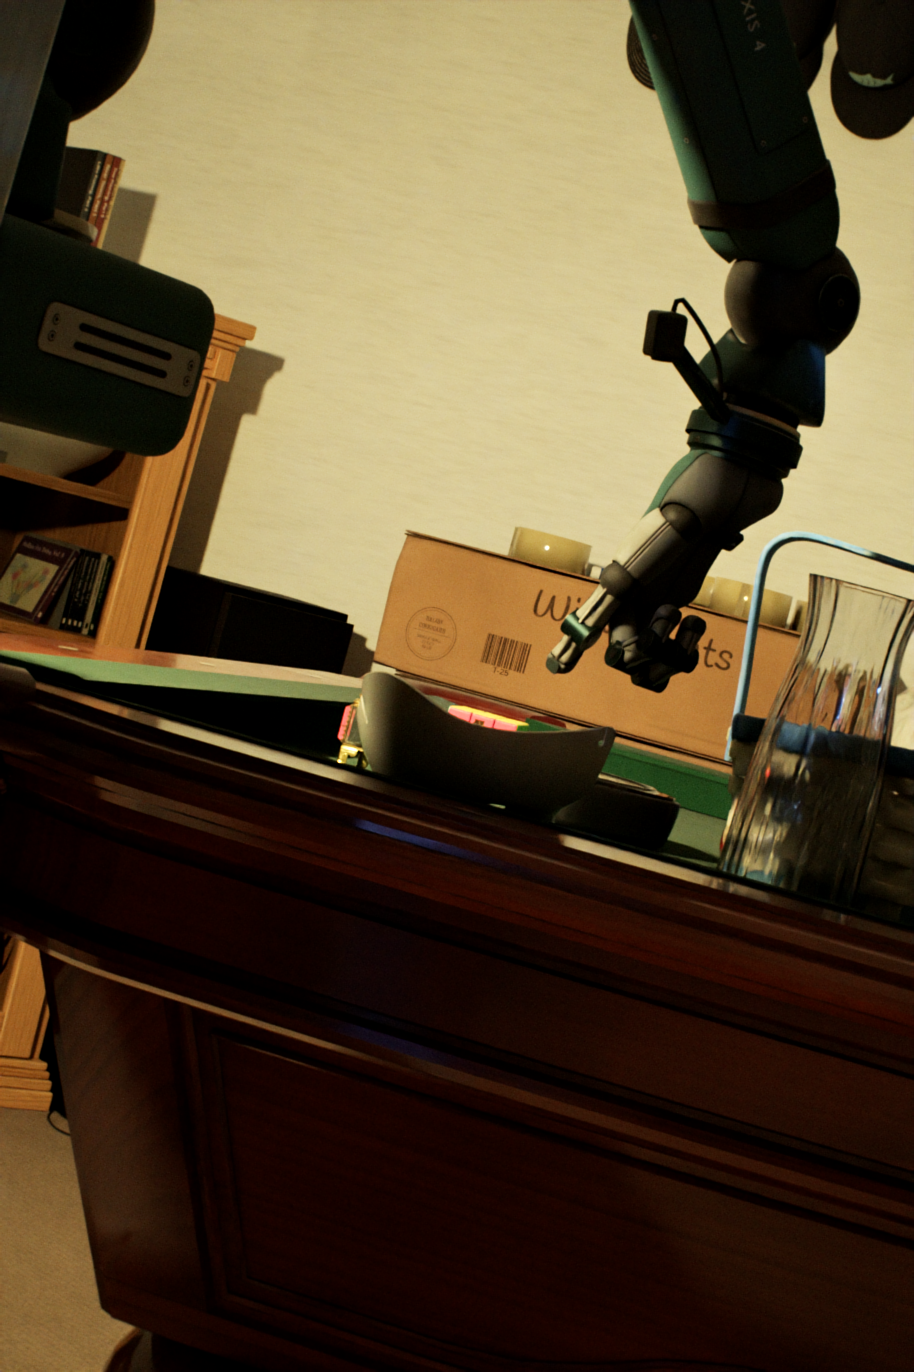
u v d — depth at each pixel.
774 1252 1.427
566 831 1.357
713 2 1.387
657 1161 1.433
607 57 4.078
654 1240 1.447
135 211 4.250
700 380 1.453
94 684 1.581
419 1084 1.464
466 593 3.679
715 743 3.579
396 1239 1.496
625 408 4.056
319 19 4.188
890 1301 1.414
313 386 4.171
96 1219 1.547
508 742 1.381
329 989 1.295
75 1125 1.546
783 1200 1.417
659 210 4.053
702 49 1.400
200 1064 1.504
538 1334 1.485
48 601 3.911
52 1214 3.396
